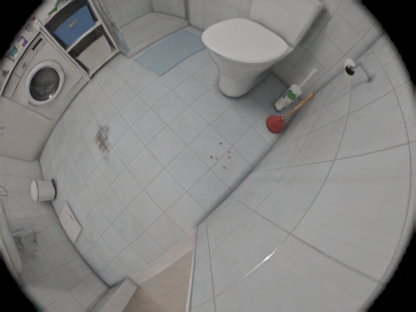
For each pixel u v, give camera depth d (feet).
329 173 0.660
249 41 1.372
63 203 2.466
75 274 1.533
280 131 2.685
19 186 1.229
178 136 2.729
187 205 2.542
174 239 2.439
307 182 0.845
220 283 0.665
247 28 1.435
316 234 0.446
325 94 1.655
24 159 1.780
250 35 1.401
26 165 1.830
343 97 0.953
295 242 0.531
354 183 0.397
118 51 3.045
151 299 2.136
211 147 2.698
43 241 1.285
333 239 0.329
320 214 0.518
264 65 1.508
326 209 0.500
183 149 2.692
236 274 0.657
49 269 0.866
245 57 1.332
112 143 2.709
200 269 1.001
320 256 0.325
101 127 2.767
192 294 0.700
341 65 1.203
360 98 0.585
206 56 3.053
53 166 2.615
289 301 0.247
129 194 2.558
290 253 0.496
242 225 1.203
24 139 1.563
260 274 0.523
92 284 1.737
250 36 1.396
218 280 0.708
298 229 0.590
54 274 0.901
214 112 2.803
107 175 2.607
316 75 1.954
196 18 2.877
